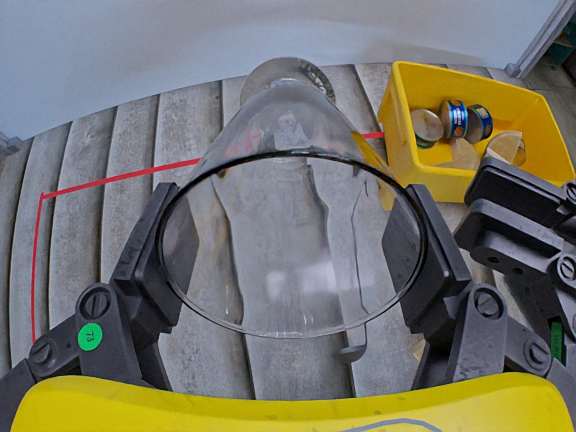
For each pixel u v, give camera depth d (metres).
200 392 0.424
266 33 0.542
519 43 0.558
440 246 0.066
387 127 0.549
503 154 0.476
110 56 0.498
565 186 0.079
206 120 0.611
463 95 0.507
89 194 0.561
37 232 0.534
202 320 0.469
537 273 0.076
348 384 0.424
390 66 0.658
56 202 0.559
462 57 0.637
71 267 0.504
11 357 0.428
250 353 0.448
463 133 0.503
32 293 0.483
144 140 0.601
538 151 0.479
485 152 0.485
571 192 0.079
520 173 0.086
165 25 0.469
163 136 0.602
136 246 0.065
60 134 0.631
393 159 0.515
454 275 0.059
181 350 0.450
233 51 0.576
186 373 0.436
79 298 0.055
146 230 0.069
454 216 0.517
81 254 0.514
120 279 0.058
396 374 0.424
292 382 0.429
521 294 0.420
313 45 0.591
